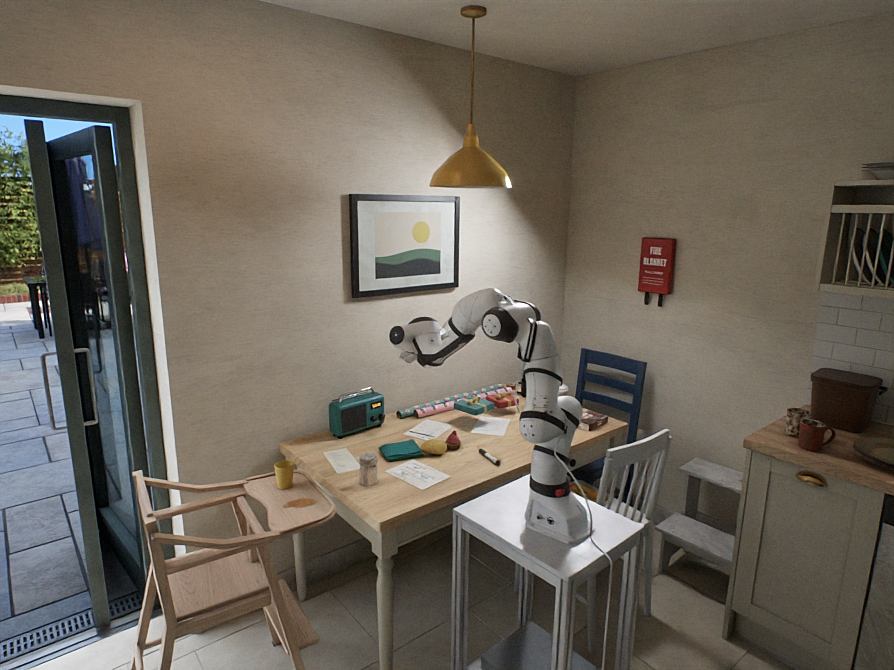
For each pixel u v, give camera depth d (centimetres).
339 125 239.0
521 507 186.6
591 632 227.4
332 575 275.5
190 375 218.0
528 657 194.4
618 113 308.3
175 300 209.9
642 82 295.3
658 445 226.8
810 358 250.8
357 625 242.8
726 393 281.9
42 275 833.3
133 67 189.0
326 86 232.5
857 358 236.2
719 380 283.8
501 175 220.9
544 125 316.4
